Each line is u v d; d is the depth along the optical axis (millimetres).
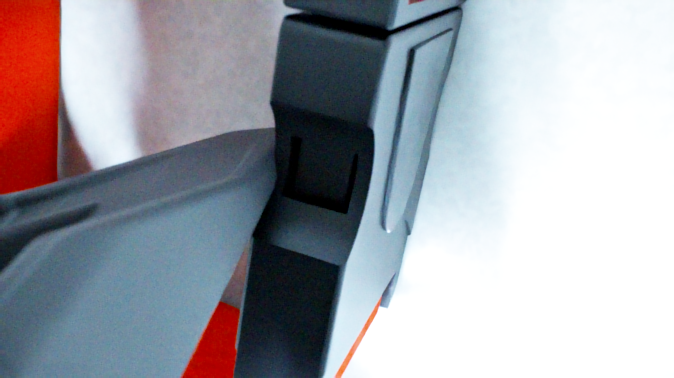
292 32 94
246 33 166
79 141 192
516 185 155
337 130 99
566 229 155
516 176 155
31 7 171
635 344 157
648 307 154
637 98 143
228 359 167
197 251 75
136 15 175
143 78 179
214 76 172
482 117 154
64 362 50
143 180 105
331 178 106
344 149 102
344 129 98
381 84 93
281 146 106
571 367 164
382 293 152
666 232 148
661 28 138
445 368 175
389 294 167
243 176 95
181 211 71
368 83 93
